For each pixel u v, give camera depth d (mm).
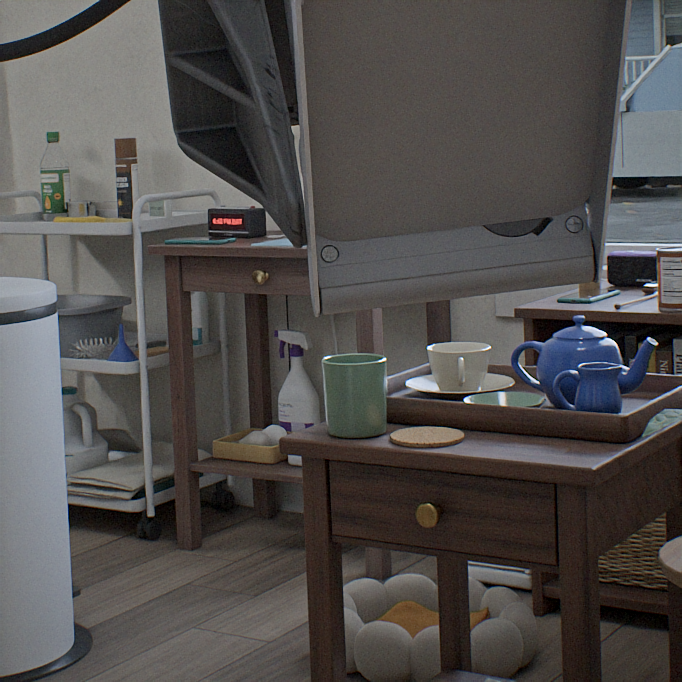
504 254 348
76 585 3306
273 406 3854
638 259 3144
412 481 1874
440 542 1858
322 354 3760
